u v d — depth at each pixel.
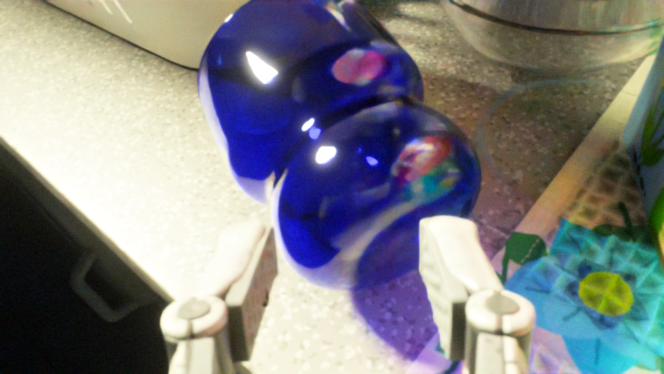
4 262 1.396
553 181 0.229
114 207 0.256
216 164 0.266
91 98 0.315
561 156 0.241
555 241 0.210
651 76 0.209
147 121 0.295
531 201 0.227
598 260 0.202
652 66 0.208
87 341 1.214
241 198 0.249
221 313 0.097
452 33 0.312
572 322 0.188
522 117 0.260
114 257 0.741
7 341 1.241
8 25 0.386
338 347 0.196
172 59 0.320
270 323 0.206
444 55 0.299
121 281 0.773
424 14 0.328
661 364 0.175
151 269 0.229
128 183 0.265
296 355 0.196
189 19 0.276
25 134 0.301
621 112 0.250
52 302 1.296
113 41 0.353
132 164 0.274
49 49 0.357
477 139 0.255
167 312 0.098
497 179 0.237
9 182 1.595
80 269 0.712
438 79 0.287
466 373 0.100
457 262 0.110
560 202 0.221
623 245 0.205
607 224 0.212
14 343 1.235
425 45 0.308
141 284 0.796
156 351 1.176
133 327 1.223
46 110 0.313
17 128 0.305
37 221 1.477
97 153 0.283
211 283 0.108
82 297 0.734
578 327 0.187
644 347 0.179
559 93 0.268
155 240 0.239
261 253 0.120
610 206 0.217
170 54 0.315
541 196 0.224
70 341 1.220
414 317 0.200
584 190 0.224
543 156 0.243
